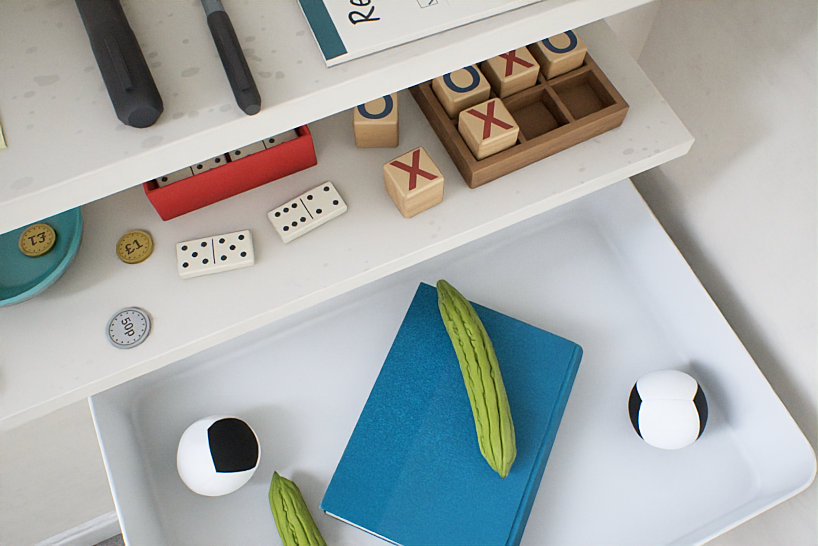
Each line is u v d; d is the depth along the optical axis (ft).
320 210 1.504
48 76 0.945
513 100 1.573
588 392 2.382
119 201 1.547
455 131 1.535
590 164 1.583
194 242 1.472
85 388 1.377
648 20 2.103
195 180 1.448
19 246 1.467
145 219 1.527
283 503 2.128
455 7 0.973
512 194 1.550
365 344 2.459
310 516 2.148
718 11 1.848
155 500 2.225
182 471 2.096
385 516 2.054
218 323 1.422
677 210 2.390
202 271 1.449
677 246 2.476
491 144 1.476
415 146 1.606
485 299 2.530
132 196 1.552
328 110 0.972
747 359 2.081
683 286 2.264
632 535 2.185
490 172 1.522
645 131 1.621
